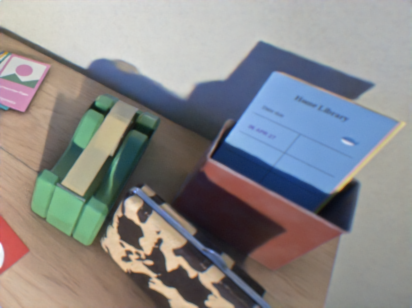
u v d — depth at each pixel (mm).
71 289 288
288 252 274
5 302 281
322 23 277
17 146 378
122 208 251
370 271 379
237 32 321
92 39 433
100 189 316
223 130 286
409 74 262
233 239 305
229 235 305
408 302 373
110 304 281
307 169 268
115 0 381
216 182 279
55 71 454
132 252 266
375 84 278
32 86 426
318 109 255
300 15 283
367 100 288
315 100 255
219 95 370
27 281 292
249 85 343
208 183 285
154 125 327
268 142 278
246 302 201
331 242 314
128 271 288
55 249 308
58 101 420
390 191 319
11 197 340
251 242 293
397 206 322
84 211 280
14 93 419
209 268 213
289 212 252
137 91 437
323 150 260
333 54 284
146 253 251
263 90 271
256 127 280
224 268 210
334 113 251
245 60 331
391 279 369
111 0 384
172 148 378
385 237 347
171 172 359
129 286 290
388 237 345
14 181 351
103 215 272
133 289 288
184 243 222
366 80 281
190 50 360
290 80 260
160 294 262
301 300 284
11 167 362
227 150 296
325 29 278
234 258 304
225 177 270
